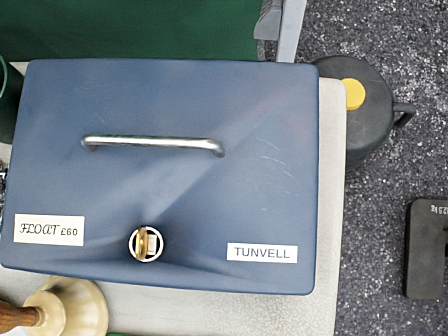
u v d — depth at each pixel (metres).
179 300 0.407
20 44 0.760
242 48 0.744
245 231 0.329
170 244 0.329
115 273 0.326
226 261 0.325
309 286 0.318
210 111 0.351
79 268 0.328
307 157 0.339
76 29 0.691
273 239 0.327
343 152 0.436
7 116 0.395
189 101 0.354
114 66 0.364
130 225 0.334
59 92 0.362
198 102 0.353
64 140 0.352
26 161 0.350
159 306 0.407
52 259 0.331
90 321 0.382
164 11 0.642
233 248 0.326
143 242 0.316
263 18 0.643
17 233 0.336
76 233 0.334
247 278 0.321
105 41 0.735
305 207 0.331
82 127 0.354
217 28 0.682
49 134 0.354
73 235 0.334
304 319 0.398
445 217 1.092
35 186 0.344
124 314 0.406
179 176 0.341
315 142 0.342
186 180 0.340
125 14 0.647
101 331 0.389
